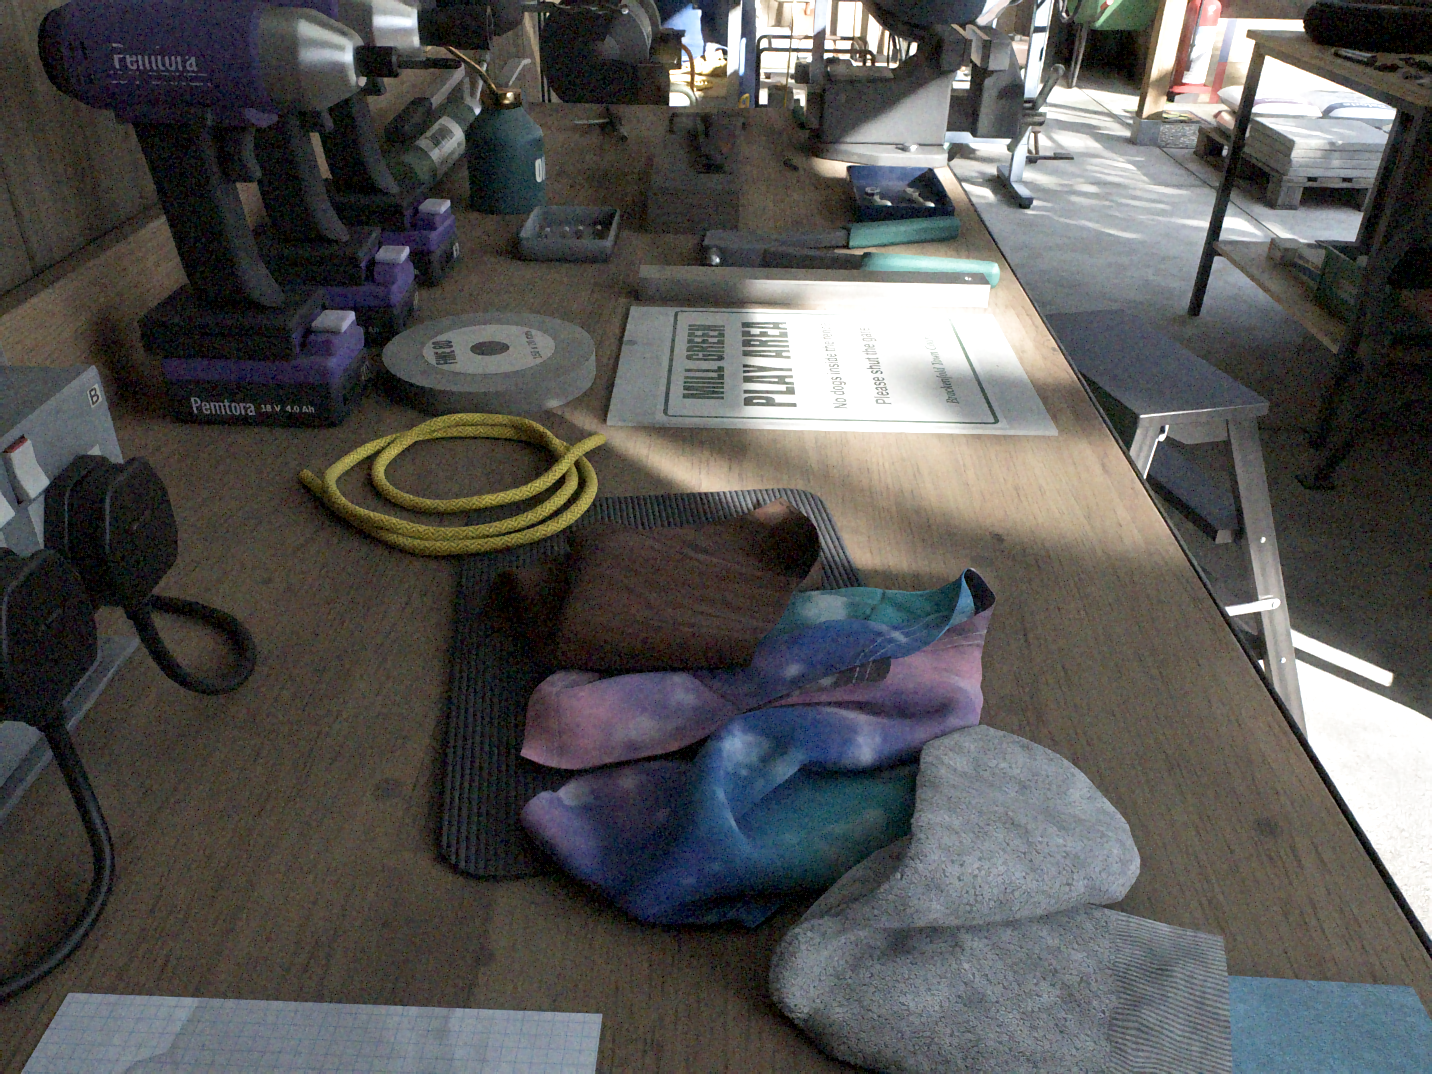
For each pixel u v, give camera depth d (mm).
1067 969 378
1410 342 2708
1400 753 1831
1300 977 393
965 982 373
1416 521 2474
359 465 700
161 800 454
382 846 436
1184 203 4696
